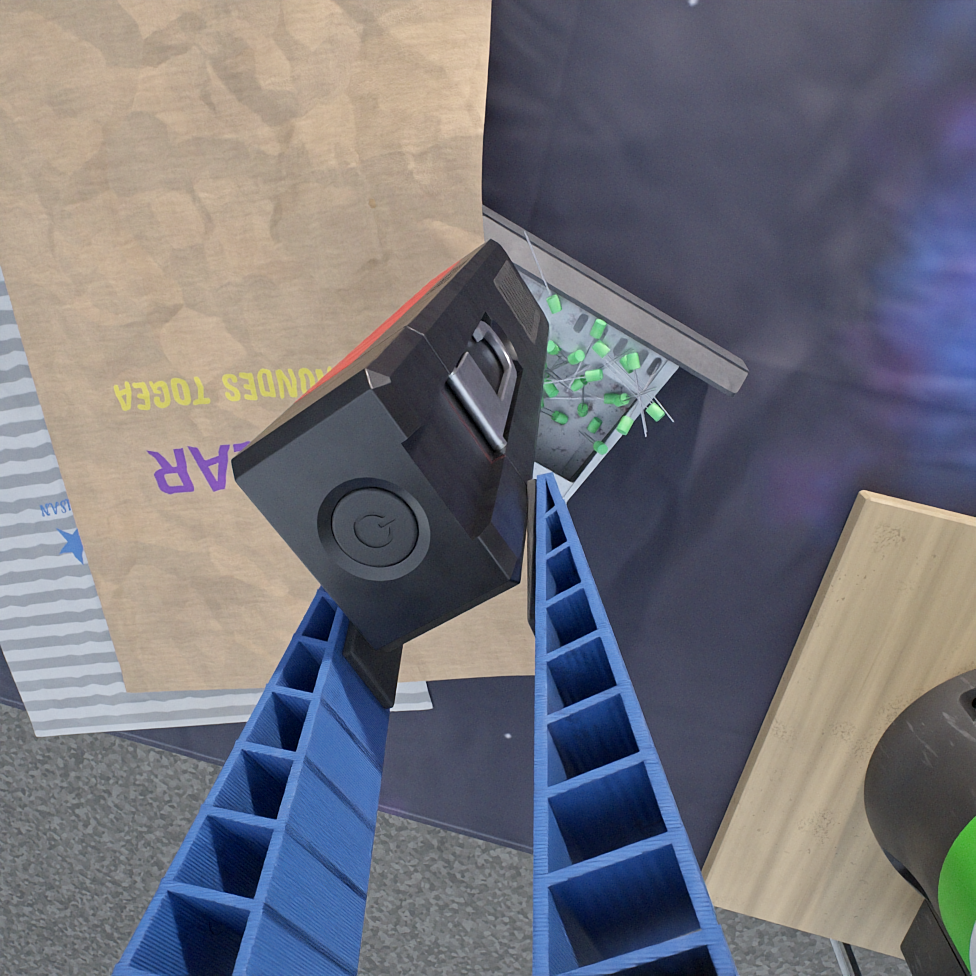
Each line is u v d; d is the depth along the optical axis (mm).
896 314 339
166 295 381
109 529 429
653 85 324
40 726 484
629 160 334
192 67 345
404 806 465
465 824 463
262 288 369
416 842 1618
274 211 353
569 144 336
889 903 422
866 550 360
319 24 329
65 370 401
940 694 371
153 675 457
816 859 419
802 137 322
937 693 373
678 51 319
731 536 382
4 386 411
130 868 1763
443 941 1697
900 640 372
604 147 334
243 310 376
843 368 349
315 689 110
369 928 1716
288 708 115
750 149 326
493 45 328
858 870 418
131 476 416
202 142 355
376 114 319
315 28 329
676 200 337
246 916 89
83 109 358
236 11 335
